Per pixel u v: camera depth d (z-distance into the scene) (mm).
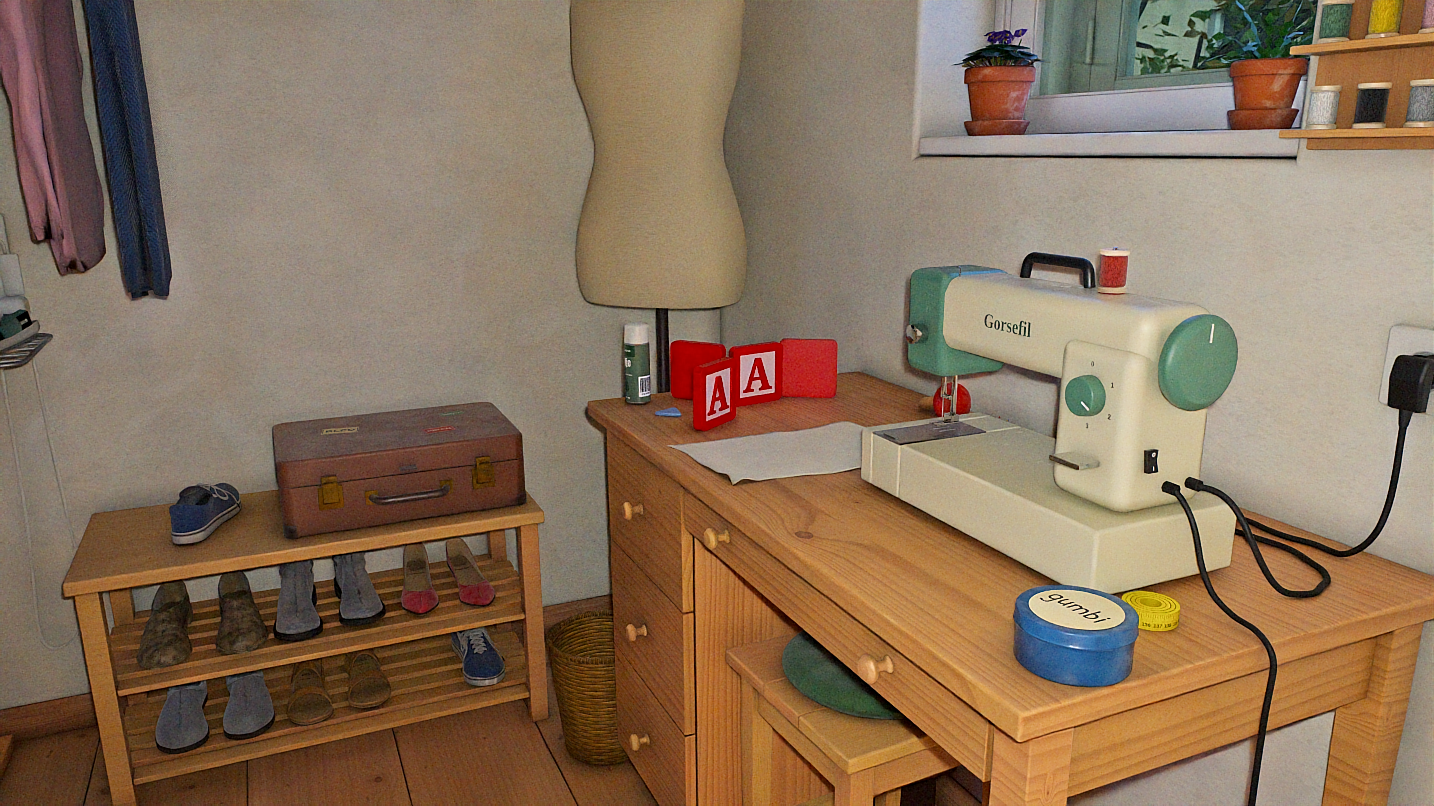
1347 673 998
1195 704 912
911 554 1071
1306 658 964
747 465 1373
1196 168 1209
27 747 2062
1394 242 1009
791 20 2039
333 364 2177
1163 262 1269
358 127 2088
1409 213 993
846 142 1904
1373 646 1005
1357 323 1052
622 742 1871
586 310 2380
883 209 1818
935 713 924
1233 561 1045
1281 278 1125
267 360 2122
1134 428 938
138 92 1500
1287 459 1143
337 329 2164
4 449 1966
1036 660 820
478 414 2170
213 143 1989
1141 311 928
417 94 2119
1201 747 930
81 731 2118
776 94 2130
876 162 1821
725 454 1423
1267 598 960
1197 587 985
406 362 2239
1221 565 1008
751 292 2345
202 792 1912
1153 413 940
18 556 2019
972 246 1604
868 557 1064
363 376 2208
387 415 2168
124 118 1512
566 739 2007
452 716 2161
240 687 2023
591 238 2034
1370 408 1050
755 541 1172
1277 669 949
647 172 1965
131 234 1538
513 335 2323
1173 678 831
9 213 1881
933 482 1150
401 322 2214
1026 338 1056
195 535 1861
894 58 1736
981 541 1083
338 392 2195
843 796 1278
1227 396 1206
